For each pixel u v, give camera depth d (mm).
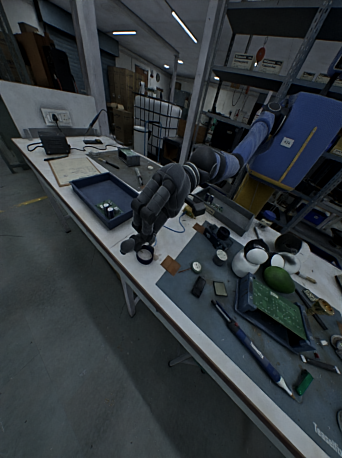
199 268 390
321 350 308
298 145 757
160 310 312
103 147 988
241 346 283
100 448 571
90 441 577
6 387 622
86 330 854
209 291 358
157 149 3249
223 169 355
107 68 4340
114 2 2137
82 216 451
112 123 4862
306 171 807
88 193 541
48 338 783
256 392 236
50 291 957
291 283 362
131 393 709
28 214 1398
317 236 1479
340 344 306
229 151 2044
